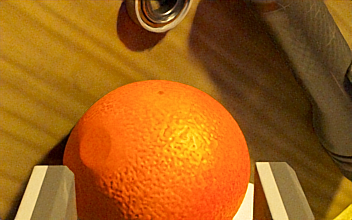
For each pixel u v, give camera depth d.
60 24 0.334
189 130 0.314
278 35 0.383
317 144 0.474
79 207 0.327
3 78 0.328
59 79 0.344
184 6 0.362
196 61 0.389
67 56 0.342
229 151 0.322
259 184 0.190
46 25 0.330
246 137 0.433
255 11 0.375
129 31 0.357
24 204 0.176
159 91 0.327
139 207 0.309
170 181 0.308
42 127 0.349
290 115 0.448
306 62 0.394
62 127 0.355
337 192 0.506
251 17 0.400
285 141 0.455
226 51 0.398
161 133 0.312
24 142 0.346
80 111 0.358
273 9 0.368
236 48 0.402
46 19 0.329
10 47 0.324
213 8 0.382
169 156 0.309
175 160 0.309
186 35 0.378
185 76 0.388
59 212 0.175
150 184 0.307
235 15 0.393
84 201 0.321
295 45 0.386
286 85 0.436
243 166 0.329
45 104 0.345
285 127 0.450
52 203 0.176
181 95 0.327
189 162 0.310
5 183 0.349
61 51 0.339
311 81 0.405
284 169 0.193
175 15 0.359
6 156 0.343
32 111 0.342
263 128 0.439
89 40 0.346
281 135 0.450
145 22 0.352
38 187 0.185
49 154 0.357
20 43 0.326
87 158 0.319
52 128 0.352
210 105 0.330
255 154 0.443
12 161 0.346
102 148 0.316
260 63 0.417
